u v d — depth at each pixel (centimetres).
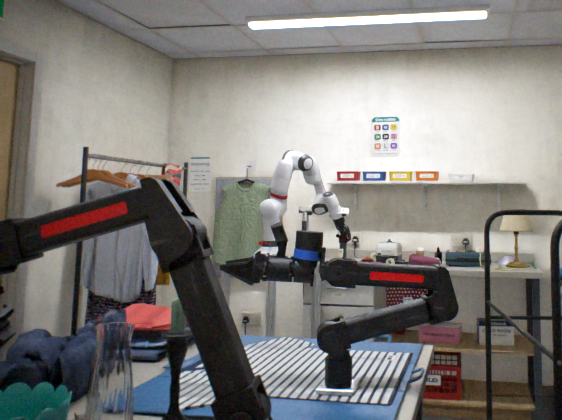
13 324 306.2
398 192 428.8
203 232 84.8
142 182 79.9
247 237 433.4
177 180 417.4
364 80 443.3
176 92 468.7
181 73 470.0
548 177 412.0
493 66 427.9
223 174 453.7
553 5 340.1
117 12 358.1
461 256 377.3
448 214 420.8
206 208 452.7
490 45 426.0
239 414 76.7
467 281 413.0
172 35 406.9
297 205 440.7
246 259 135.3
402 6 345.1
